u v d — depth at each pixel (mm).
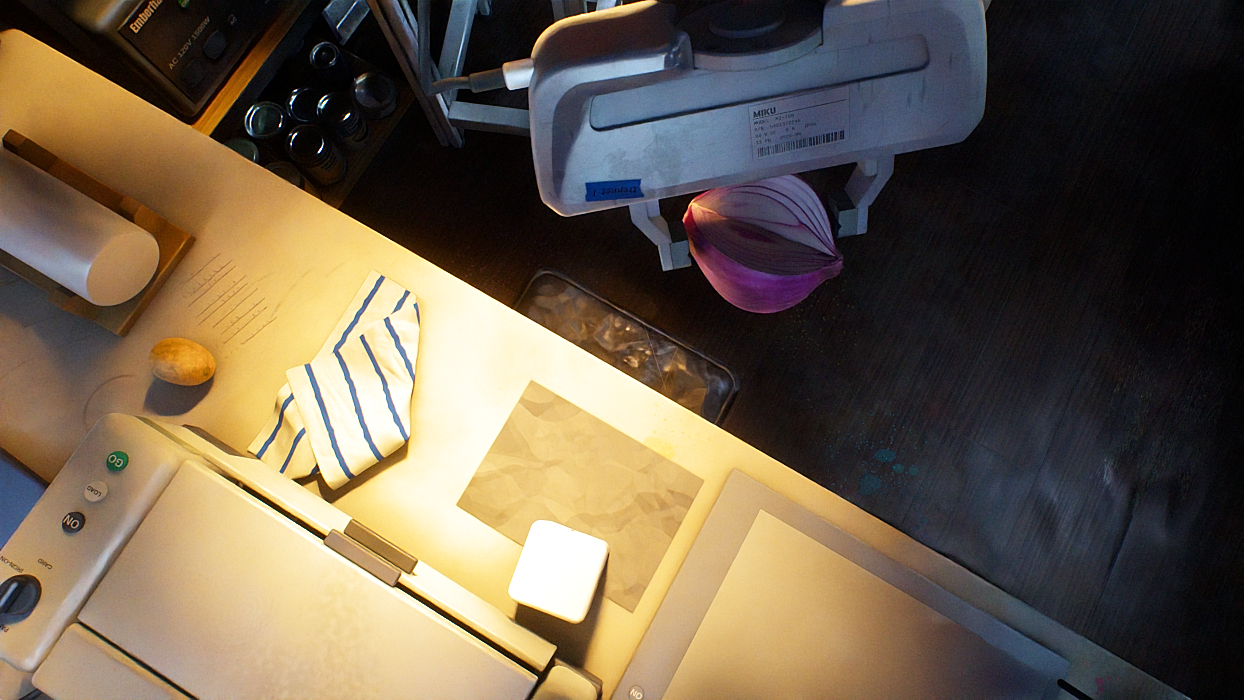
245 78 1105
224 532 550
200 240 742
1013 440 1443
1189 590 1383
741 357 1480
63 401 707
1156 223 1540
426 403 706
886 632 652
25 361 716
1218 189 1556
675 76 316
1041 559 1395
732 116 331
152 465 560
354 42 1636
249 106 1126
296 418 685
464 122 1451
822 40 315
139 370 714
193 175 757
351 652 531
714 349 1484
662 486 688
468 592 633
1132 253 1526
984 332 1490
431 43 1635
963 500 1419
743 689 642
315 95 1493
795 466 1434
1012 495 1421
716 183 351
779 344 1486
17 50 789
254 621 536
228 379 712
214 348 718
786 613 655
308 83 1494
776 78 325
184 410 705
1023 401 1460
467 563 674
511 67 322
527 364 714
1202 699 1343
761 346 1485
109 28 894
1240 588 1384
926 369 1474
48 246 643
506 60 1625
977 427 1449
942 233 1536
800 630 652
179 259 734
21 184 659
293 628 535
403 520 683
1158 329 1491
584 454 694
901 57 324
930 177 1563
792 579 662
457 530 681
